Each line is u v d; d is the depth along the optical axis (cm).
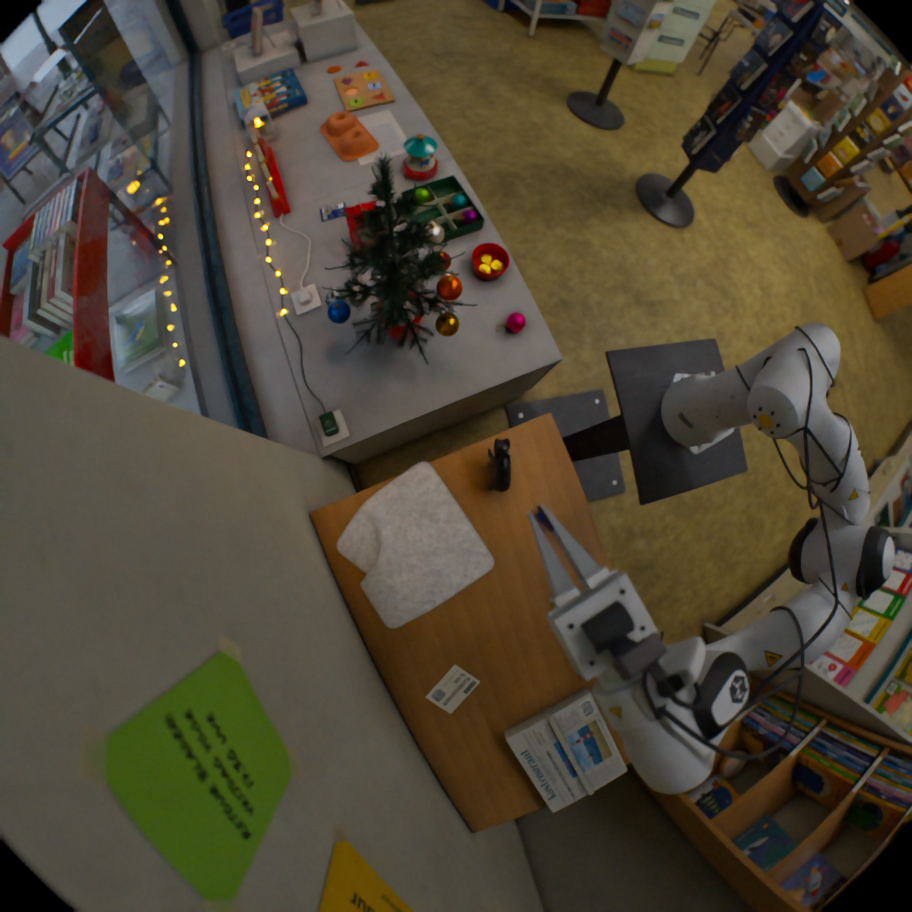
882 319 192.2
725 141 120.1
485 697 73.4
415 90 181.6
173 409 38.6
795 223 192.3
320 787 31.8
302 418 109.2
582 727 70.6
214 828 16.0
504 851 83.8
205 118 122.6
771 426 44.9
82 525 19.8
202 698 24.1
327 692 47.2
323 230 117.2
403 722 71.6
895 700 53.3
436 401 112.2
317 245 116.4
